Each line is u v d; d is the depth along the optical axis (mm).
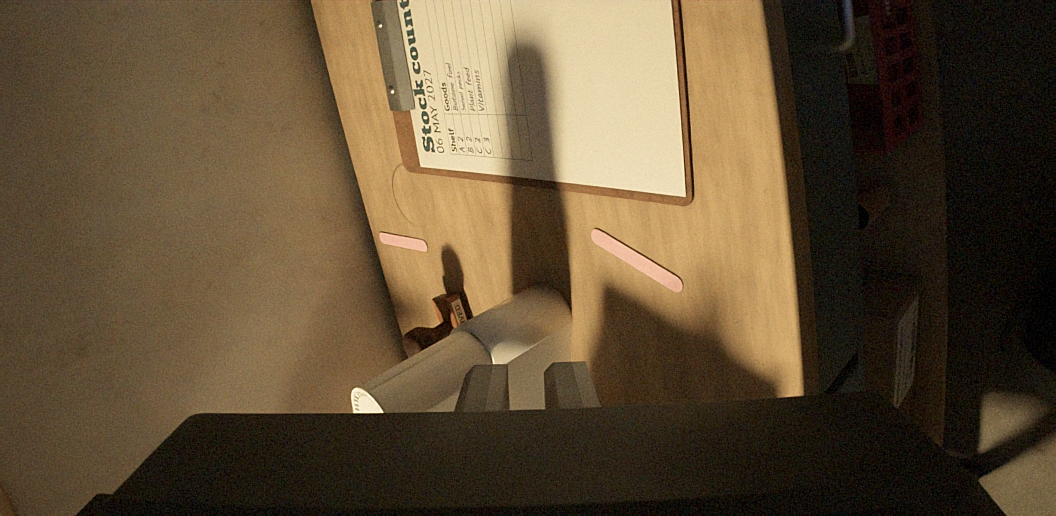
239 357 677
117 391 590
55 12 519
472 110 567
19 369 524
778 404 83
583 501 64
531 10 484
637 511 63
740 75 399
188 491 66
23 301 524
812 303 448
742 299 458
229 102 648
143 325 605
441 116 597
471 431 80
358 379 781
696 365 508
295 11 687
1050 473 1114
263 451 75
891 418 77
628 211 499
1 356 512
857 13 926
